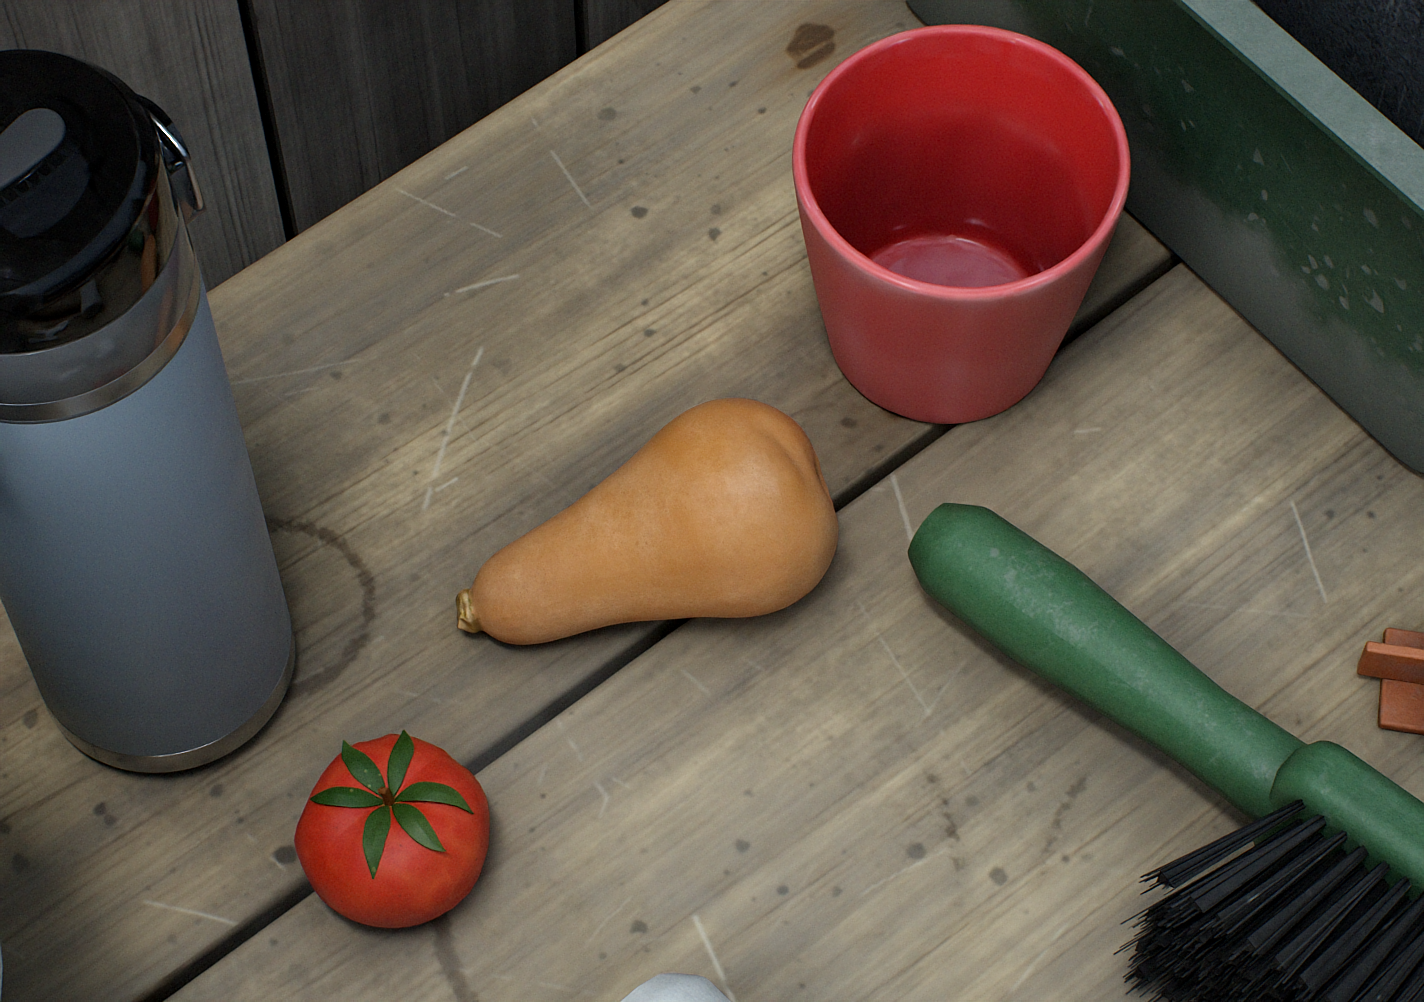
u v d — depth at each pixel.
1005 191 0.985
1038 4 0.982
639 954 0.876
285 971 0.873
